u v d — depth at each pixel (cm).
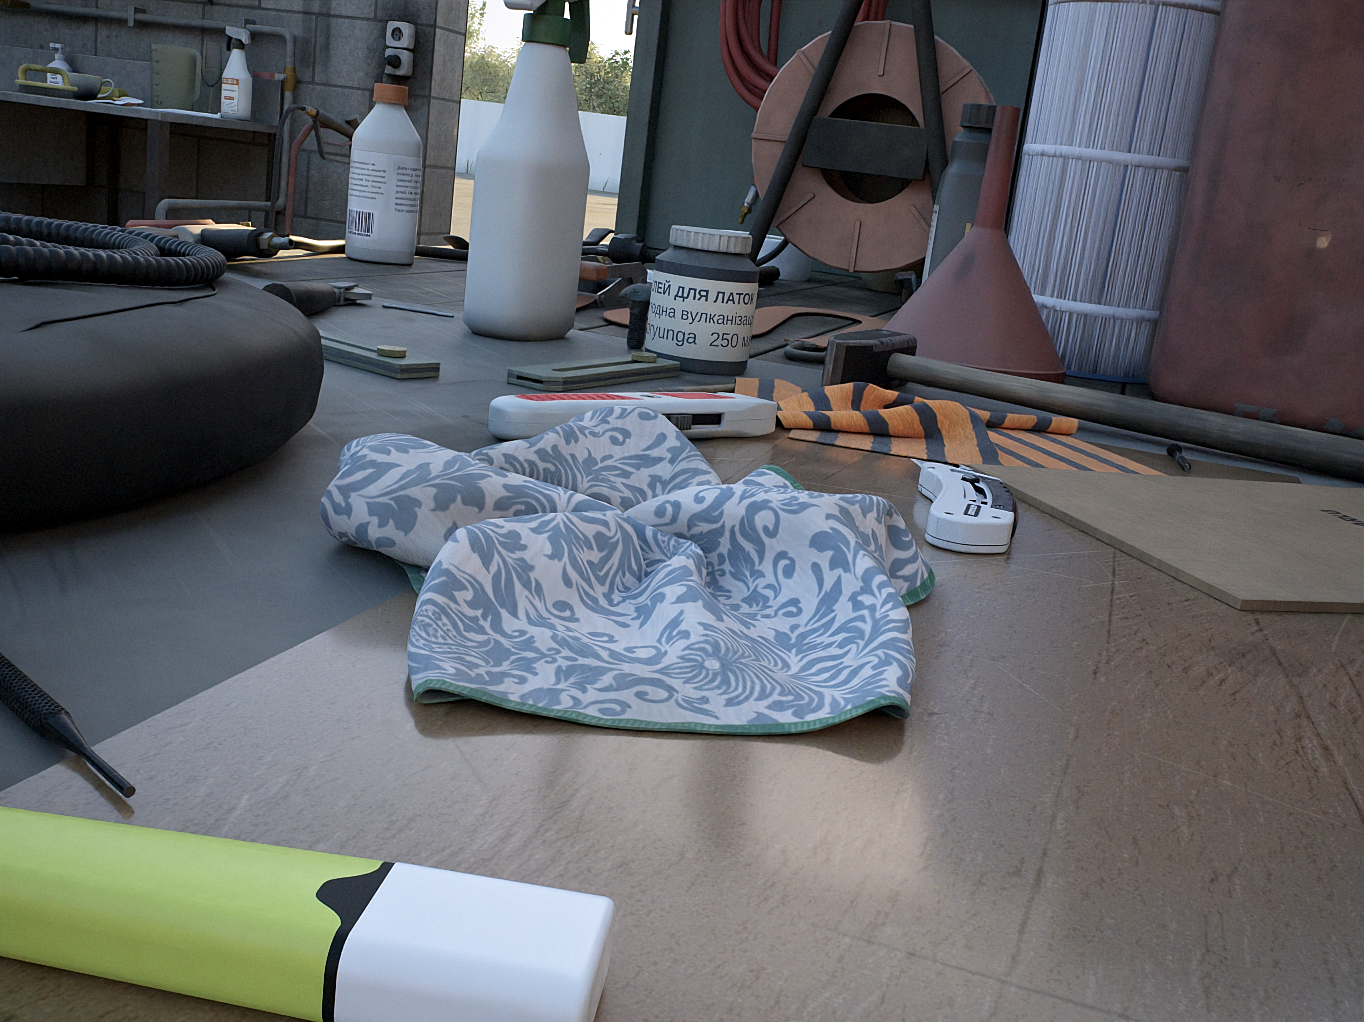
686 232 90.7
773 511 42.2
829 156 163.0
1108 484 67.5
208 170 430.3
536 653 34.8
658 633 37.0
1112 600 48.3
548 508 41.5
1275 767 34.8
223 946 19.8
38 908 20.1
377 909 20.6
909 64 160.9
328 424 61.8
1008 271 107.4
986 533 52.2
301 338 53.0
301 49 412.3
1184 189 115.1
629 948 23.1
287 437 51.1
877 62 162.0
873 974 23.3
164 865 21.0
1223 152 99.2
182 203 373.8
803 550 41.5
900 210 164.4
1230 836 30.4
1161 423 85.1
